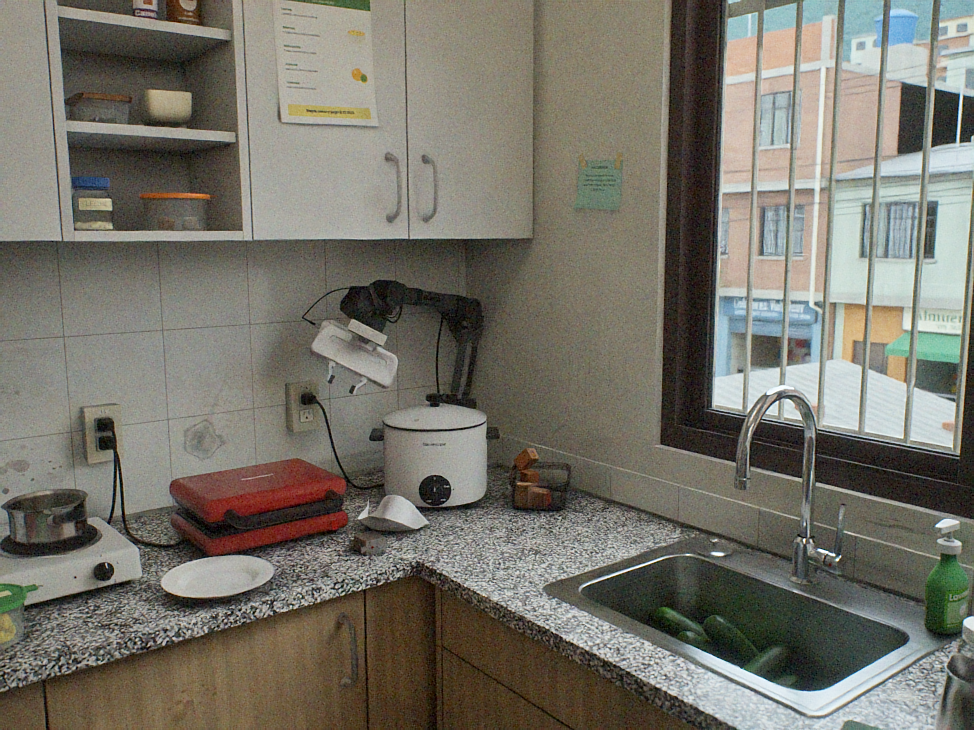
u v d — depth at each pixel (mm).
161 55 1770
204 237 1637
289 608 1499
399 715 1720
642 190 1869
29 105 1435
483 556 1670
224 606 1449
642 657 1268
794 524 1641
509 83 2031
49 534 1513
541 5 2062
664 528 1826
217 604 1457
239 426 2050
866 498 1530
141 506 1932
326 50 1743
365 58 1797
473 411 2032
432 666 1757
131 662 1383
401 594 1690
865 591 1490
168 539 1772
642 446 1939
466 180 1988
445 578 1578
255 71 1660
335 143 1779
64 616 1413
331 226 1795
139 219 1830
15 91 1421
